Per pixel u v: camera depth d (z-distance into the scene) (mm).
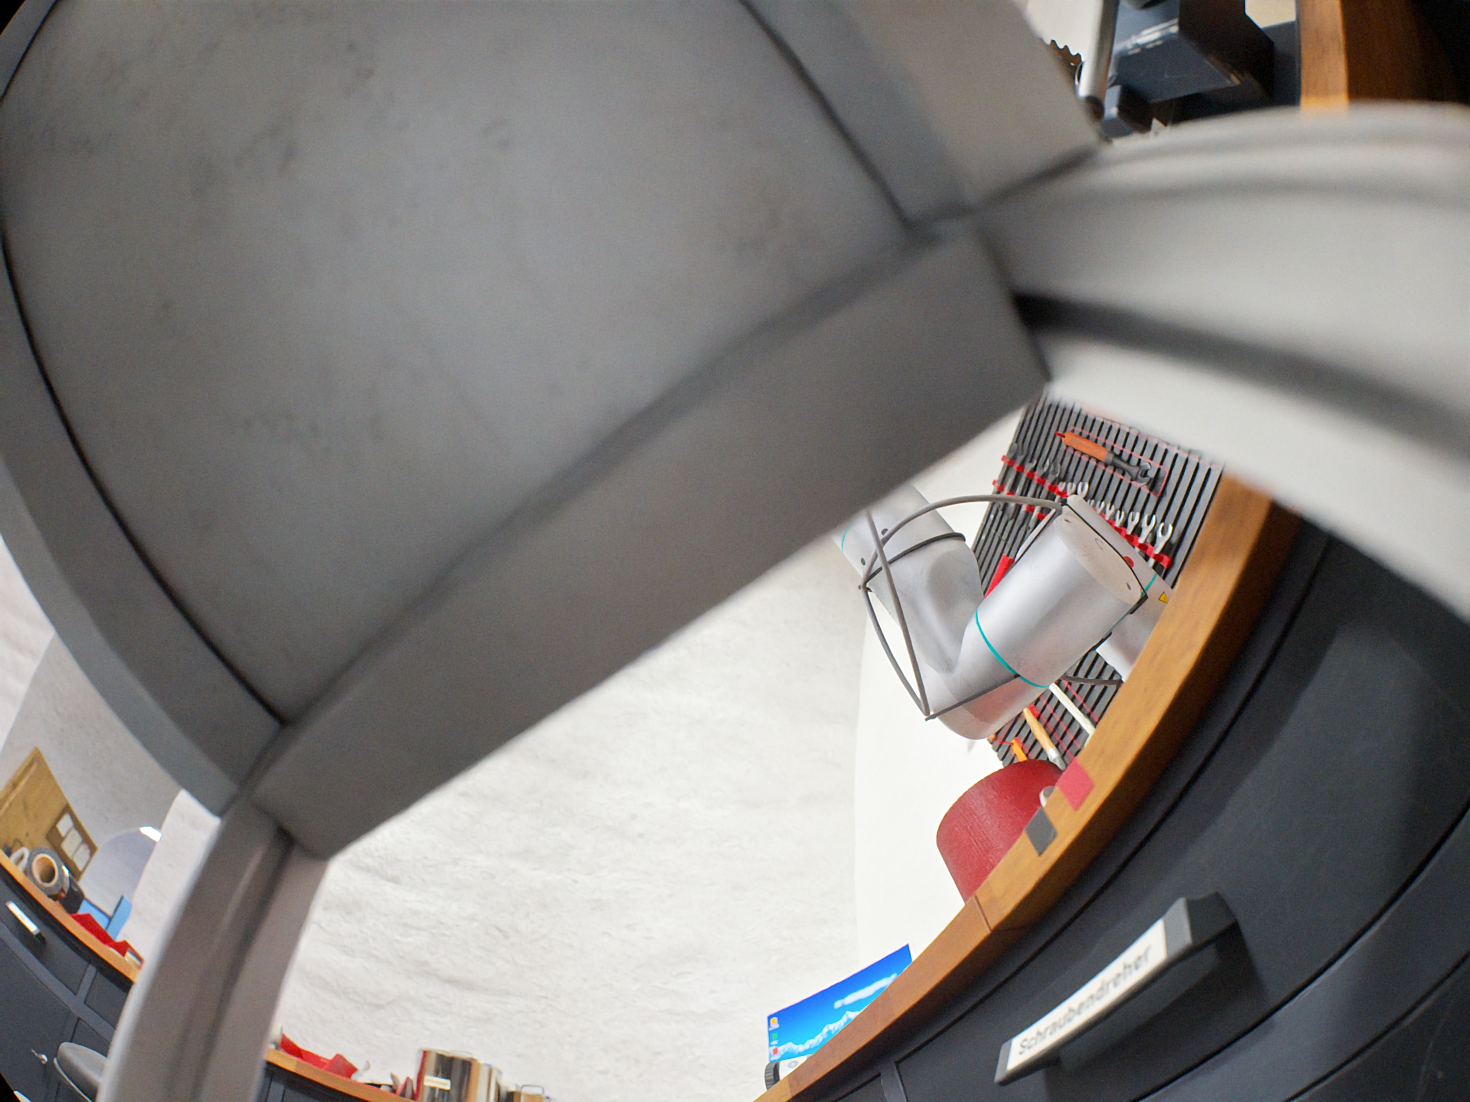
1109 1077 165
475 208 102
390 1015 1040
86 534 92
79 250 67
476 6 78
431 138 92
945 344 92
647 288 116
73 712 1181
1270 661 176
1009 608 444
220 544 122
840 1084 388
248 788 121
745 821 1845
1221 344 55
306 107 79
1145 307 66
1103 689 980
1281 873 137
